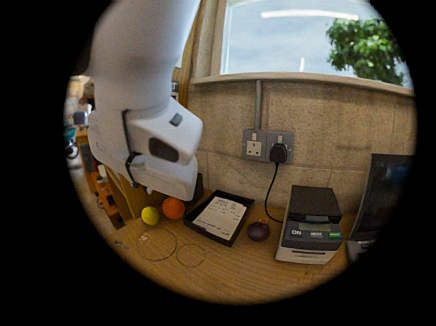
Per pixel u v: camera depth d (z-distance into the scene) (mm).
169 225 270
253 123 419
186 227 279
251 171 435
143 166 135
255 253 214
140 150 99
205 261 183
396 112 222
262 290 118
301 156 368
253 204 414
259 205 408
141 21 50
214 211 354
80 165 1249
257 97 379
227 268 171
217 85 455
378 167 185
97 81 61
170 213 278
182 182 138
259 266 177
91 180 809
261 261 190
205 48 517
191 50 466
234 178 464
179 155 109
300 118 362
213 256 200
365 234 158
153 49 68
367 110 273
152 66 77
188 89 511
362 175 287
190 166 159
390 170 167
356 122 292
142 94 83
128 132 85
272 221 325
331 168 333
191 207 371
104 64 55
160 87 98
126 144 92
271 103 391
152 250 173
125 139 89
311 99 344
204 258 191
